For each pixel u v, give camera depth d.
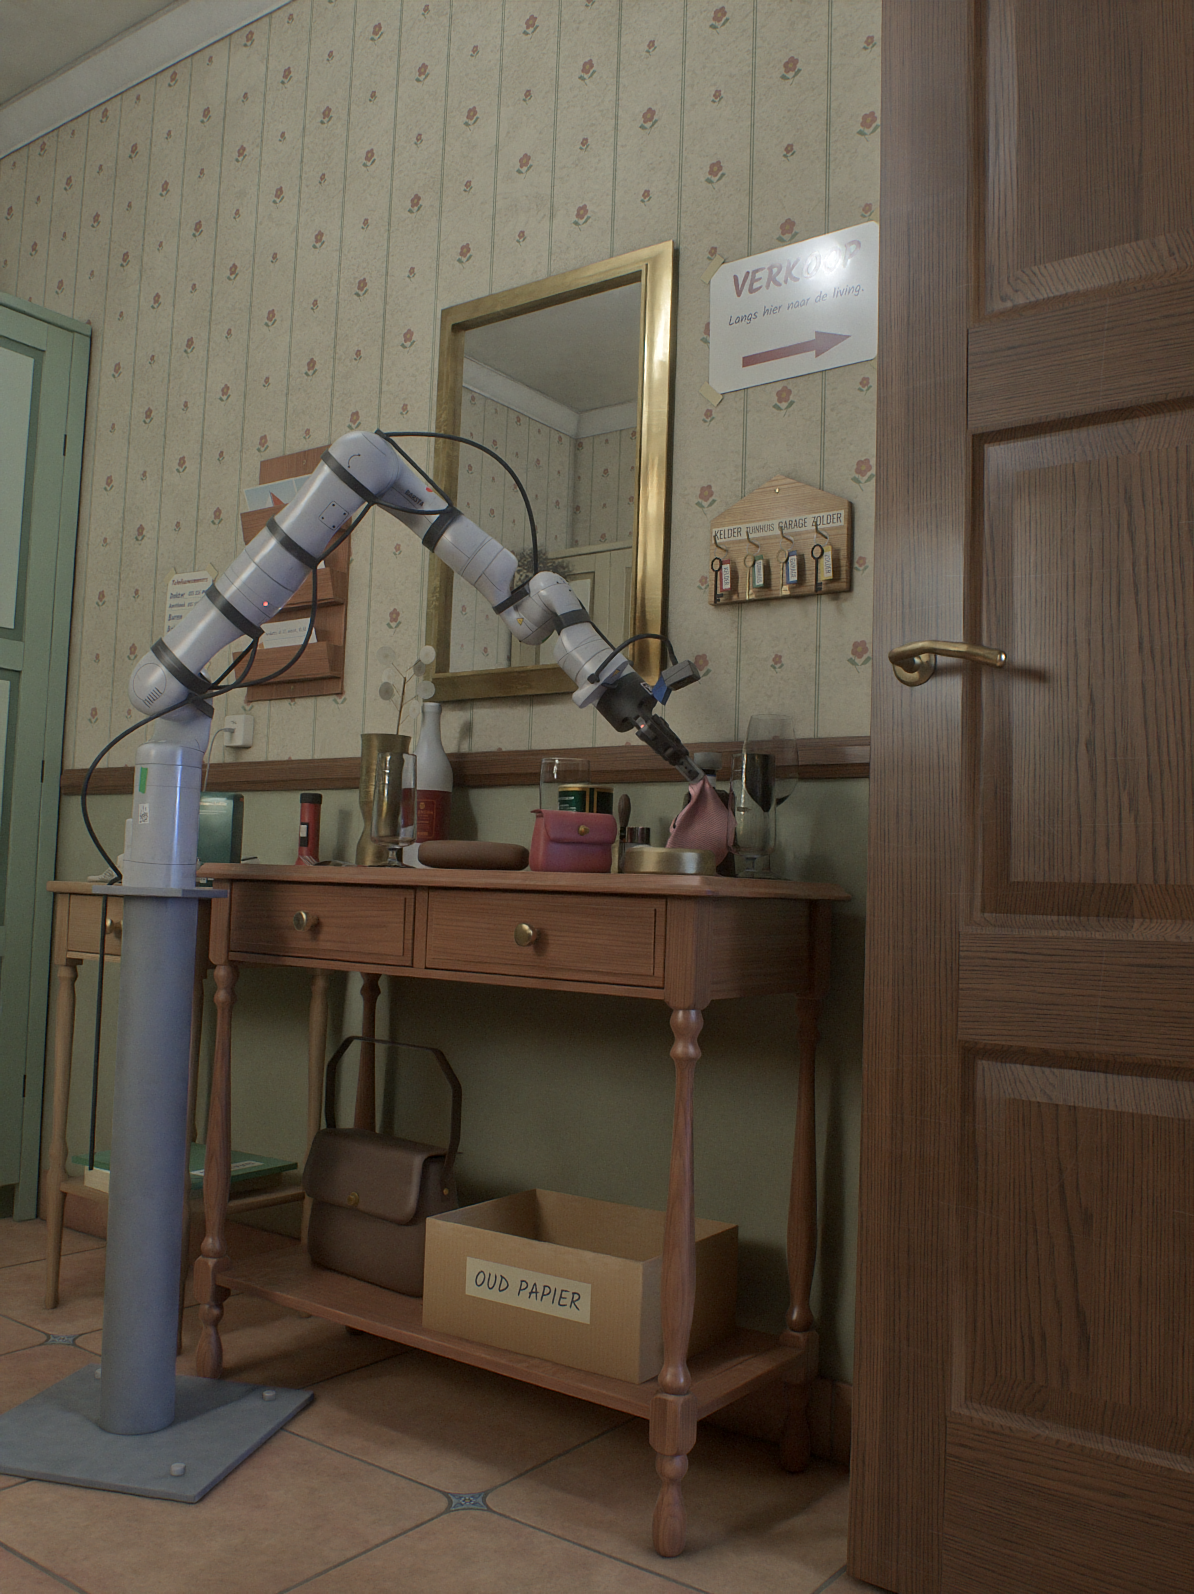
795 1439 1.832
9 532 2.993
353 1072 2.479
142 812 1.902
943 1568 1.462
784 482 2.023
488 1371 2.185
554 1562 1.559
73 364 3.120
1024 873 1.473
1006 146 1.549
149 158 3.092
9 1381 2.043
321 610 2.611
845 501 1.961
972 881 1.513
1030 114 1.530
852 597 1.960
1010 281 1.534
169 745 1.910
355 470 1.838
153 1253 1.861
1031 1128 1.447
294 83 2.801
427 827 2.260
